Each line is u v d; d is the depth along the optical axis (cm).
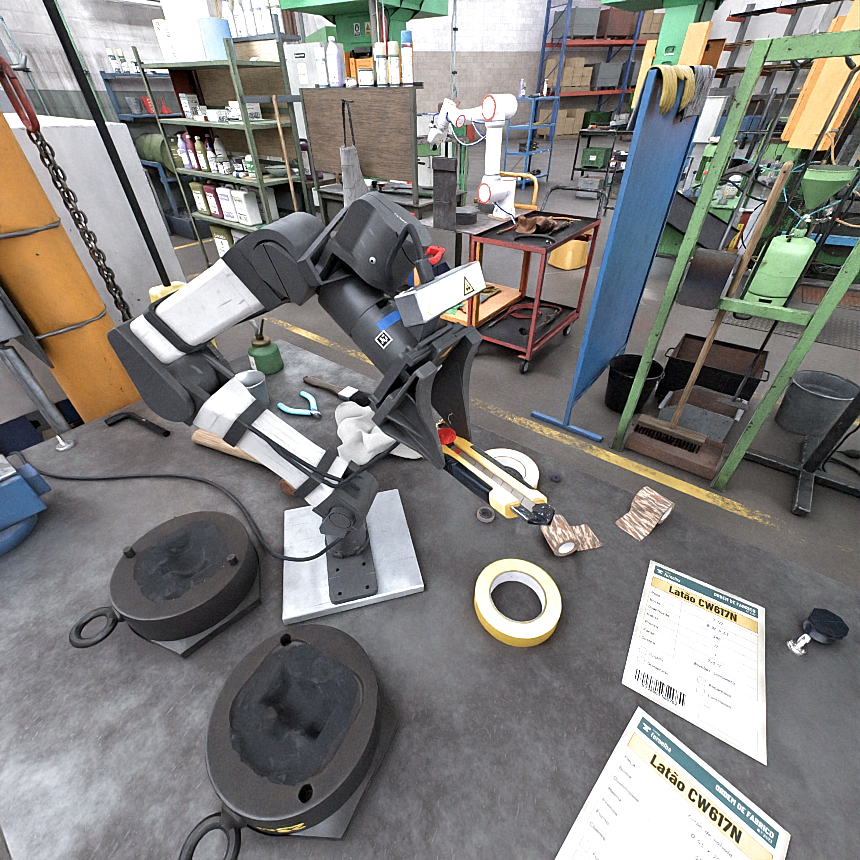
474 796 46.2
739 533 179.2
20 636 60.9
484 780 47.2
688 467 205.9
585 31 1322.2
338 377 113.9
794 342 308.3
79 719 52.7
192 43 316.9
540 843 43.5
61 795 47.3
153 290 57.8
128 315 114.9
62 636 60.7
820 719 51.7
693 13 564.4
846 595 63.7
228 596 59.5
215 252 507.1
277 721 46.3
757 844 43.4
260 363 113.2
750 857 42.7
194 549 64.5
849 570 165.7
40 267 92.7
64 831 45.1
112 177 125.1
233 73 287.6
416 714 52.1
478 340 40.3
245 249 38.4
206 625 58.8
